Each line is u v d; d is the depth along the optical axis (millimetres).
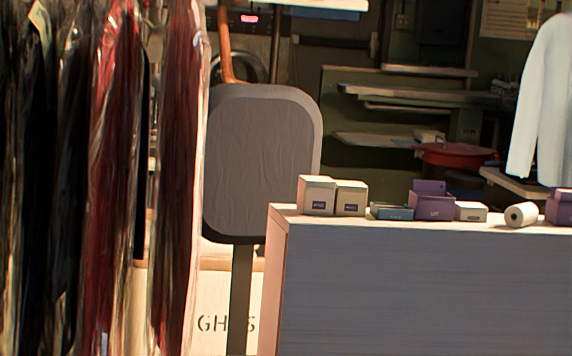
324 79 9291
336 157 9455
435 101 9021
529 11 6140
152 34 7282
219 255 5352
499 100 9080
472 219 2494
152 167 5782
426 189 2504
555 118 5764
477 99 9042
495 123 9260
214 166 3707
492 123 9654
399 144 8961
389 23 11598
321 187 2413
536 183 6038
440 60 11798
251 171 3748
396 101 8986
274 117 3731
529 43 9562
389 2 11550
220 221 3755
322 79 9288
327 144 9416
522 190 6051
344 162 9478
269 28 10409
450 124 9265
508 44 9528
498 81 9303
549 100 5750
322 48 11689
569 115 5829
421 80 9451
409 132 9530
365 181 9550
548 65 5721
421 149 7463
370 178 9553
